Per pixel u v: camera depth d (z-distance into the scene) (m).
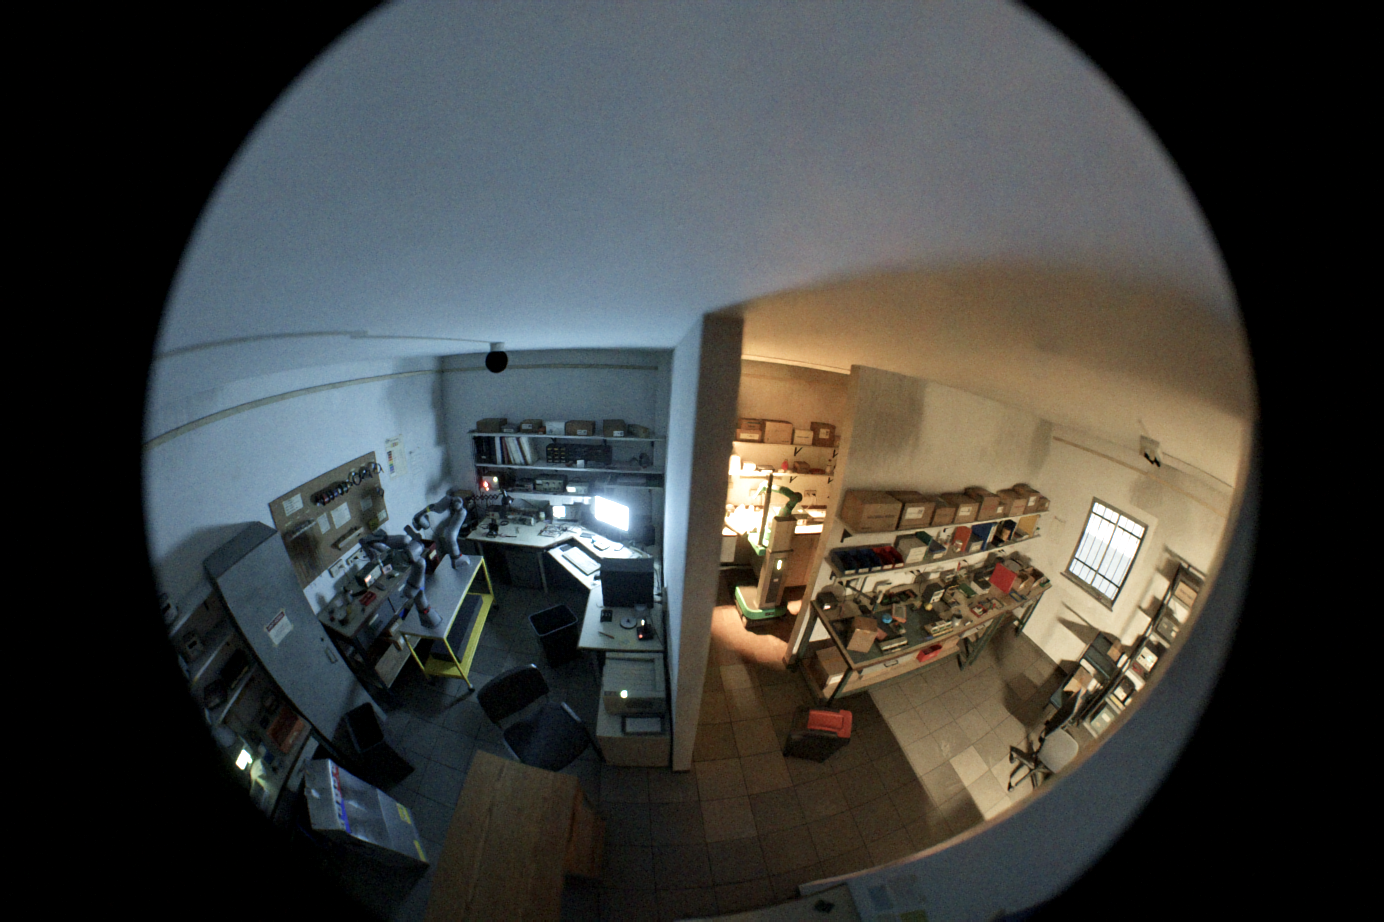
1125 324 0.105
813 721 1.638
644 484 3.364
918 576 2.522
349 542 1.574
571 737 1.414
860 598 2.363
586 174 0.165
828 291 0.445
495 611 2.857
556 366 3.220
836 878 0.530
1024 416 2.204
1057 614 1.974
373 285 0.274
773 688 2.401
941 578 2.560
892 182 0.135
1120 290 0.077
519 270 0.388
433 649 1.827
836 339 0.965
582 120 0.103
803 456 3.920
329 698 0.689
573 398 3.366
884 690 2.245
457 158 0.104
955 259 0.208
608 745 1.435
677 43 0.052
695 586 1.057
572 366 3.247
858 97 0.071
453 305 0.549
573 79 0.068
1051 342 0.286
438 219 0.175
